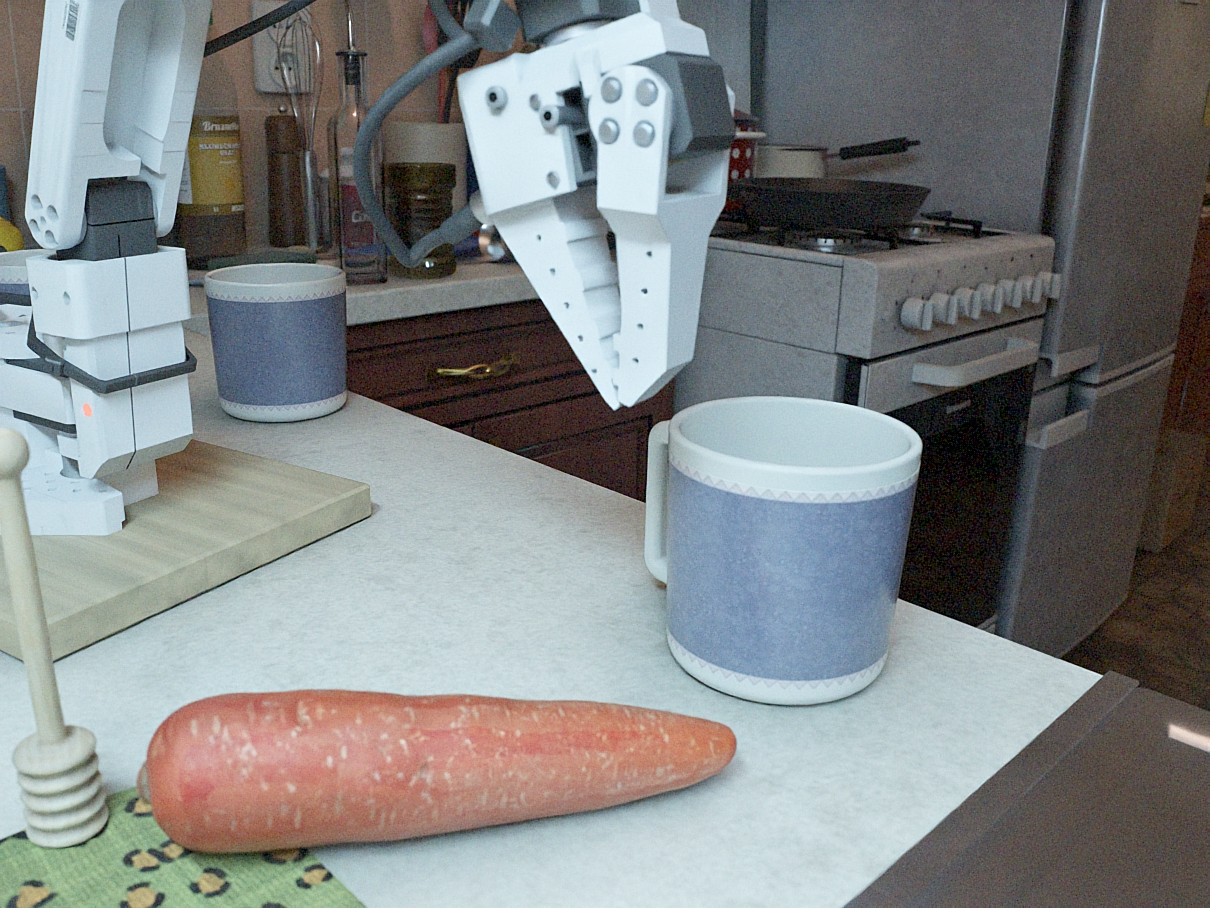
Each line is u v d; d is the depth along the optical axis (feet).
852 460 1.257
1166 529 8.620
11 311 1.536
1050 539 5.829
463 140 4.749
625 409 4.612
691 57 0.888
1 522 0.803
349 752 0.844
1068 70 4.965
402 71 4.885
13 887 0.828
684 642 1.171
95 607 1.212
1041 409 5.643
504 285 3.883
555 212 0.949
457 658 1.220
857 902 0.850
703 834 0.933
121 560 1.317
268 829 0.826
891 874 0.883
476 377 3.852
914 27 5.478
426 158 4.645
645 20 0.858
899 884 0.871
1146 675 6.718
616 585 1.415
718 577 1.103
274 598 1.352
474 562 1.474
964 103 5.373
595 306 0.979
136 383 1.342
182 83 1.276
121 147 1.297
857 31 5.719
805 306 4.302
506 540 1.551
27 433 1.472
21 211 3.897
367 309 3.499
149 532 1.404
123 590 1.245
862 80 5.761
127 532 1.402
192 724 0.827
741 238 4.981
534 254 0.975
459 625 1.297
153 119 1.302
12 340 1.427
